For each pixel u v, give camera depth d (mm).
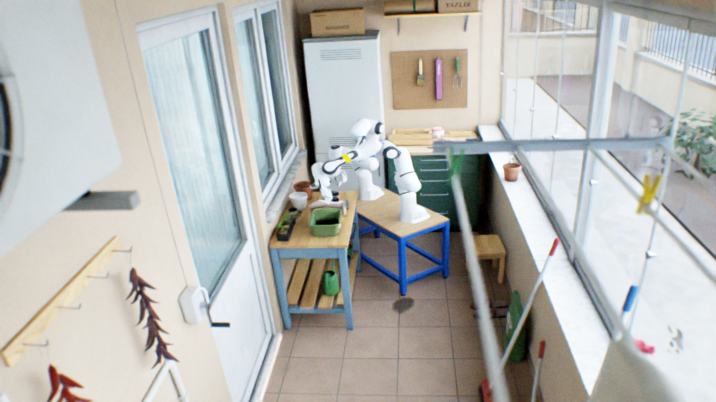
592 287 2442
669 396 440
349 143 4644
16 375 1182
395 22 4529
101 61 1583
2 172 726
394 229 3889
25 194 774
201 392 2263
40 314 1260
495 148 1081
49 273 1323
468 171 4592
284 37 4201
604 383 534
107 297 1586
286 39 4232
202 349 2301
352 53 4275
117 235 1659
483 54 4595
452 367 3290
